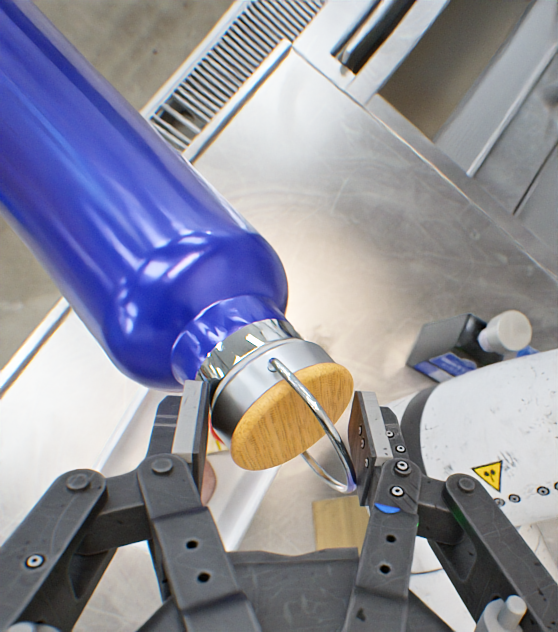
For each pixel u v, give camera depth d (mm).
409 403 417
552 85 898
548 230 884
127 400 556
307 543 619
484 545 139
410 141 690
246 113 612
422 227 690
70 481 124
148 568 557
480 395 358
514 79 872
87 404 542
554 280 764
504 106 862
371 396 182
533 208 877
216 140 598
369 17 697
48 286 1299
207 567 111
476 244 719
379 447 162
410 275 681
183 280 171
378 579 117
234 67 1500
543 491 337
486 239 725
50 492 122
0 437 512
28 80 197
